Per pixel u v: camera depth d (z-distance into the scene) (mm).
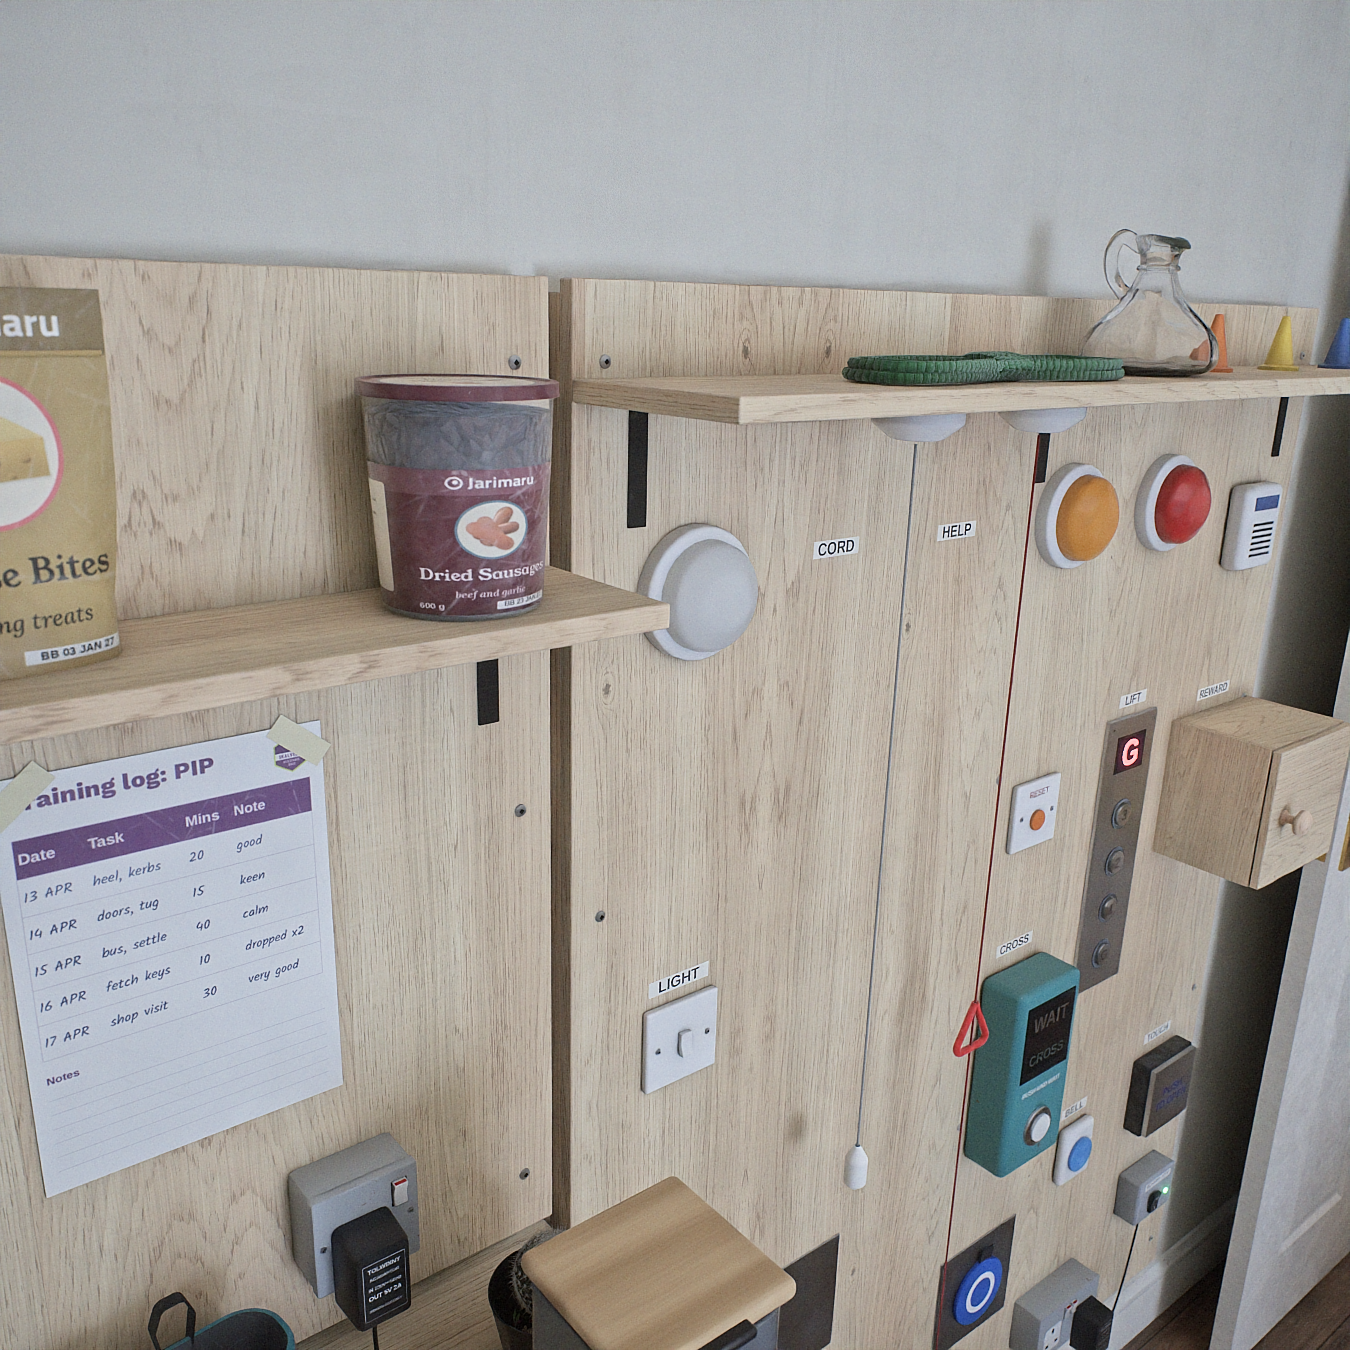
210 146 766
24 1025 777
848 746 1220
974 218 1218
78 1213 833
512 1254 1007
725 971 1188
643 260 987
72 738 754
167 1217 876
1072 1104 1719
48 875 763
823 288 1049
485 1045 1021
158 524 754
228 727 814
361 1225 916
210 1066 866
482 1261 1105
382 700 881
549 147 910
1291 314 1556
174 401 742
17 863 750
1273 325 1535
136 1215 860
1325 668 2011
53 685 625
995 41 1175
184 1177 876
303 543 815
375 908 921
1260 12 1437
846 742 1216
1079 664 1448
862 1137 1409
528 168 904
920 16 1107
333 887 894
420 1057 982
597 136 933
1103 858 1588
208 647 699
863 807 1259
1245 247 1543
